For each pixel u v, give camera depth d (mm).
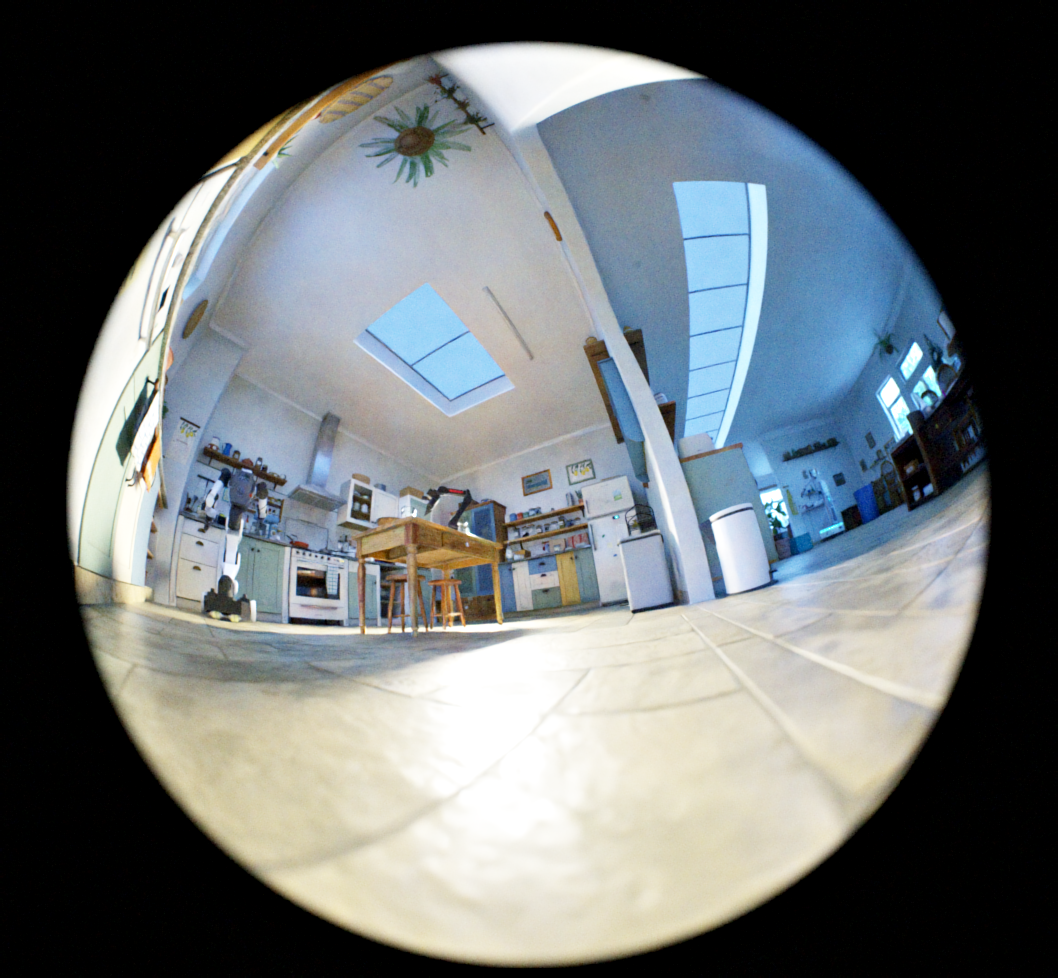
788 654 231
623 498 3845
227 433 2147
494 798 122
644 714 232
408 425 4371
